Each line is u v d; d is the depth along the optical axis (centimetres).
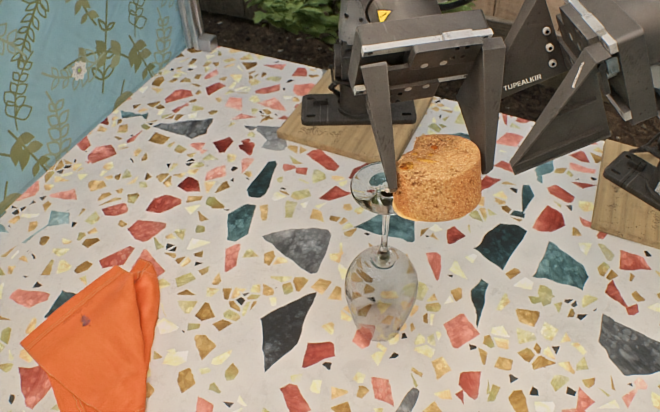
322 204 83.0
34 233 80.1
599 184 82.8
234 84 104.9
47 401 61.9
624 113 36.4
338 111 94.2
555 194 83.5
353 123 93.0
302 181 86.4
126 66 99.9
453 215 43.9
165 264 75.8
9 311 70.6
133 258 76.6
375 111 41.1
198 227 80.4
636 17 35.1
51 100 86.1
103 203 84.1
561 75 237.6
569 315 68.8
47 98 85.2
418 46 40.0
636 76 34.5
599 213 78.6
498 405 61.0
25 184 86.0
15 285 73.6
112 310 67.4
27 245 78.5
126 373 62.6
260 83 104.9
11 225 81.3
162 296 72.2
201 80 106.2
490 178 86.1
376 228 79.6
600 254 75.3
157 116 98.8
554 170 87.1
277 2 195.0
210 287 73.1
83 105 92.9
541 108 233.1
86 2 86.5
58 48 84.2
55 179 88.1
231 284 73.4
